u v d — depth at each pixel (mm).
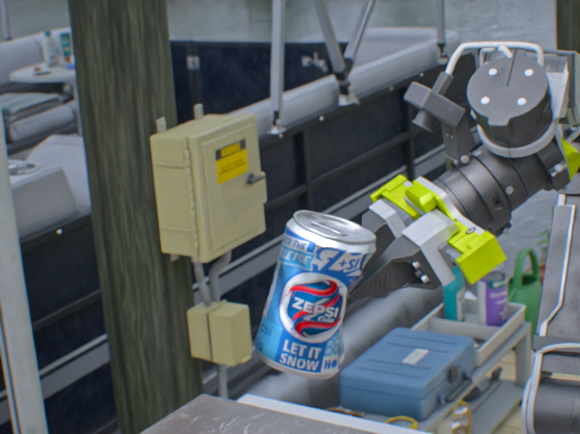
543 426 1120
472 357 3051
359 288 917
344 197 4542
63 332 3231
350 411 2884
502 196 920
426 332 3121
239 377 3896
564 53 918
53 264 3175
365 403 2893
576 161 958
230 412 1515
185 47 6437
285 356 902
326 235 883
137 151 2584
